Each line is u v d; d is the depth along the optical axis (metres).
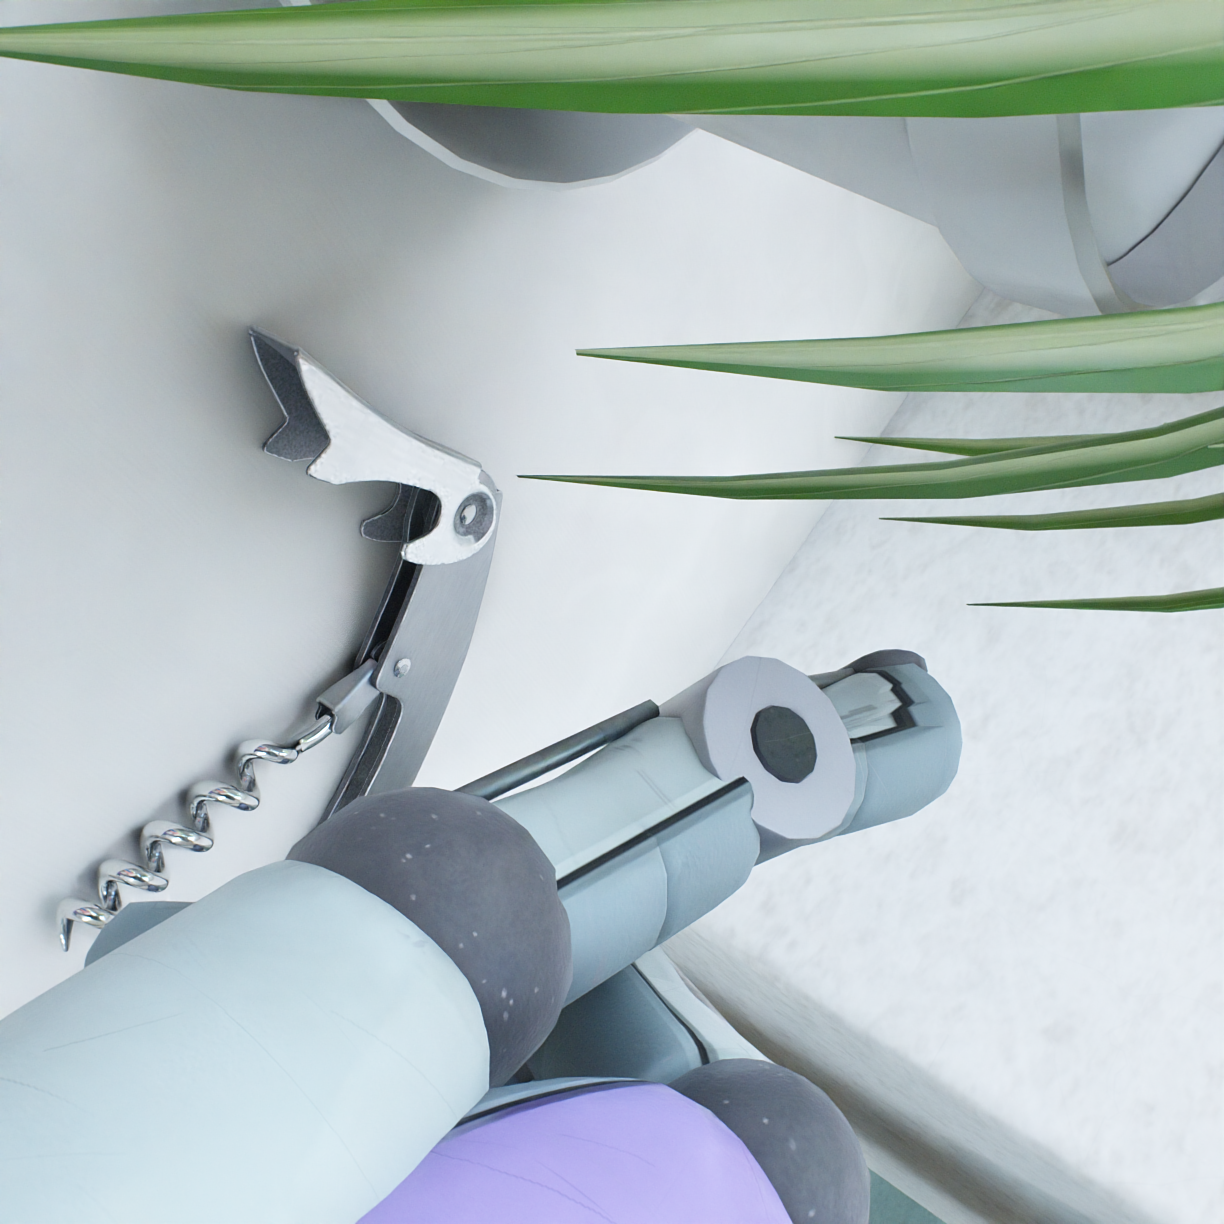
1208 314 0.073
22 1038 0.068
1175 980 0.264
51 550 0.169
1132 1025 0.263
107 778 0.192
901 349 0.080
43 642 0.174
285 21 0.077
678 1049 0.092
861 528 0.344
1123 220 0.151
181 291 0.169
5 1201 0.059
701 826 0.099
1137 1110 0.255
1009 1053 0.267
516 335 0.222
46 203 0.151
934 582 0.329
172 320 0.170
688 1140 0.078
